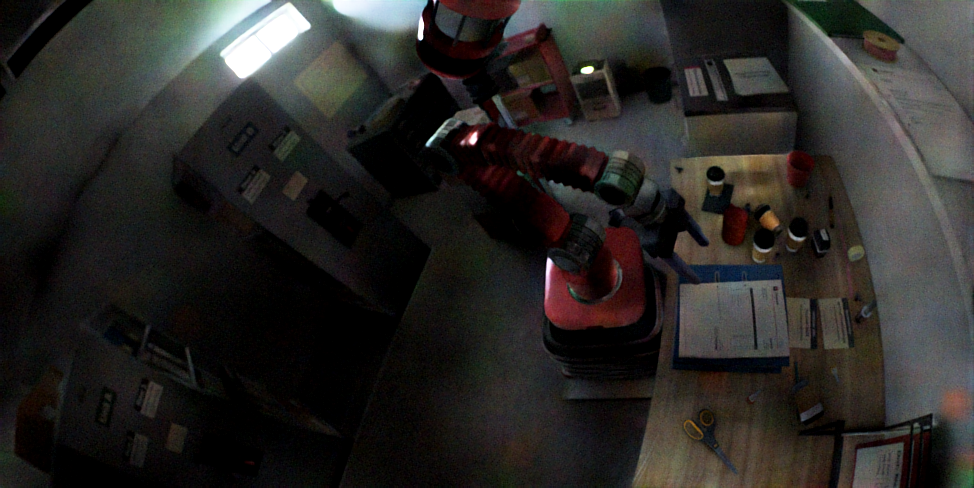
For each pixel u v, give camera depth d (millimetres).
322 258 1935
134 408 836
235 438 1324
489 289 2271
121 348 854
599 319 905
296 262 2094
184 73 1587
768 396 602
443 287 2505
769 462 515
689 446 647
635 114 2532
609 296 904
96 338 711
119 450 690
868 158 533
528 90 2794
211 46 1730
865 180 571
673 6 1051
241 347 2228
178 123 1649
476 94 640
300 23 2499
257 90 1444
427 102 3111
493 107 672
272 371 2465
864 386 447
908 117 201
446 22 448
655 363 1100
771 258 769
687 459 632
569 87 2738
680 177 1087
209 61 1757
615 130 2539
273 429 1549
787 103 798
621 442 1346
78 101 515
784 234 776
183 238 1804
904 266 393
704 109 979
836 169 743
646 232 560
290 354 2642
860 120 535
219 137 1296
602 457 1347
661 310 974
